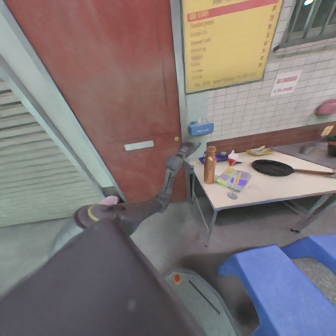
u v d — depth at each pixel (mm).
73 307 81
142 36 561
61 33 540
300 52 659
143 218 379
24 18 512
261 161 780
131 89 687
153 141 902
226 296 648
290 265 452
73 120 764
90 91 681
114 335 68
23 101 685
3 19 529
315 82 753
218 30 586
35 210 1353
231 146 1008
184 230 1051
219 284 696
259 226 972
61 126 826
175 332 66
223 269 650
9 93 686
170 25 549
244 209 1149
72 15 511
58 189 1185
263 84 743
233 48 629
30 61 617
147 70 639
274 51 650
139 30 549
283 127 929
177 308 91
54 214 1422
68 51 577
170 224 1133
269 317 354
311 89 776
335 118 909
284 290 396
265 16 567
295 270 436
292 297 380
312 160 717
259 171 683
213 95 764
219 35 597
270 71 704
